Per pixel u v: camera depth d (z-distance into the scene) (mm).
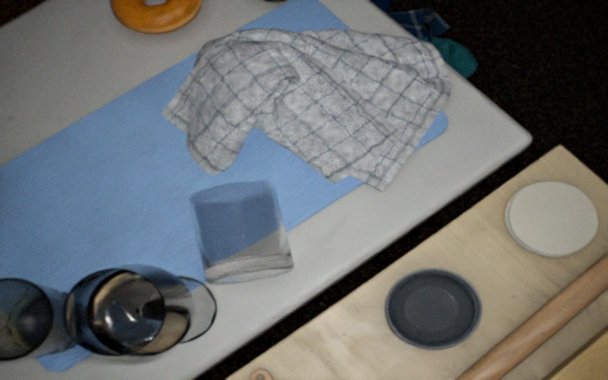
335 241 612
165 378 572
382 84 640
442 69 662
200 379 1251
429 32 1461
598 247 585
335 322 567
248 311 591
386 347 559
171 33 694
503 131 647
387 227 616
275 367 555
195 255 607
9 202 628
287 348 560
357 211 622
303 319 1288
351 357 557
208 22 697
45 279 601
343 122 629
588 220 585
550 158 615
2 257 609
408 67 641
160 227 616
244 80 591
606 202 599
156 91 666
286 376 552
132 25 669
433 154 640
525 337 534
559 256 577
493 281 576
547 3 1529
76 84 675
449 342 544
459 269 581
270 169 634
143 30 673
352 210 622
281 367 555
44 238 615
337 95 631
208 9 703
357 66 642
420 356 556
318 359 557
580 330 560
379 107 647
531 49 1486
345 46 664
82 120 657
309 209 620
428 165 636
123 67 681
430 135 643
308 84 625
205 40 689
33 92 673
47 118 662
